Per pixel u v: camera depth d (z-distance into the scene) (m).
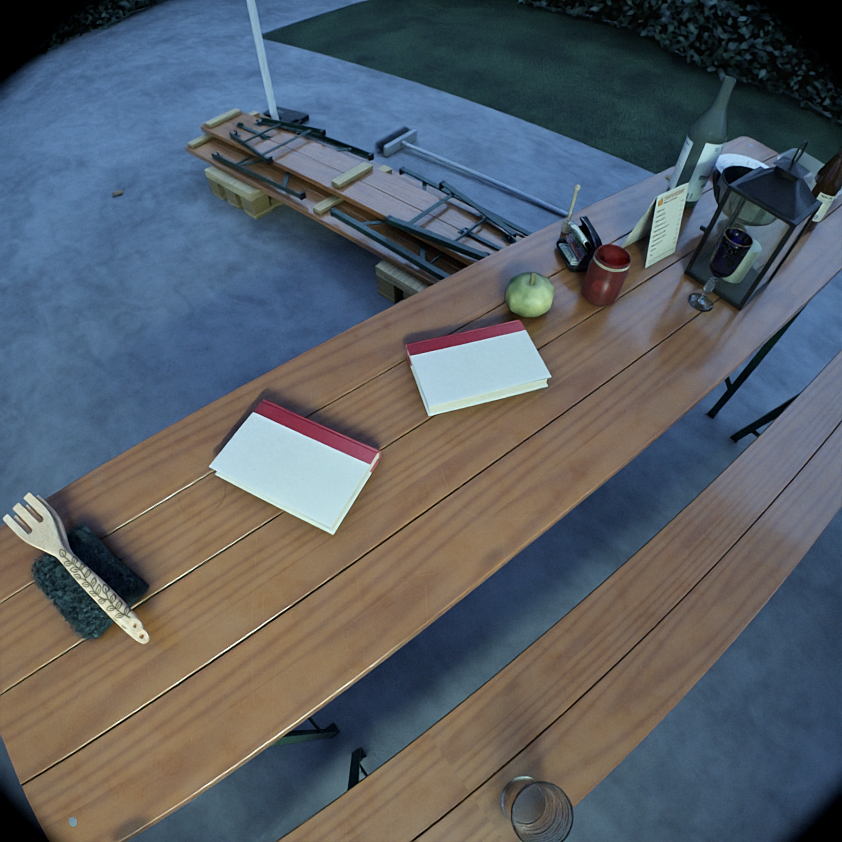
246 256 2.172
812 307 2.026
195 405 1.732
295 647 0.596
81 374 1.815
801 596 1.357
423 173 2.534
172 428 0.767
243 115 2.462
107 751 0.523
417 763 0.773
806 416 1.142
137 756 0.523
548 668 0.852
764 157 1.262
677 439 1.654
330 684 0.573
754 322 0.897
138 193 2.494
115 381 1.794
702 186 1.046
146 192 2.495
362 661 0.588
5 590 0.622
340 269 2.118
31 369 1.833
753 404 1.735
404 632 0.606
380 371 0.828
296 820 1.082
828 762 1.101
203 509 0.694
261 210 2.310
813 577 1.387
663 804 1.089
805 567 1.404
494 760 0.774
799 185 0.746
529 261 0.981
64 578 0.612
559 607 1.360
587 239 0.968
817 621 1.315
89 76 3.630
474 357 0.808
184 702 0.558
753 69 3.276
